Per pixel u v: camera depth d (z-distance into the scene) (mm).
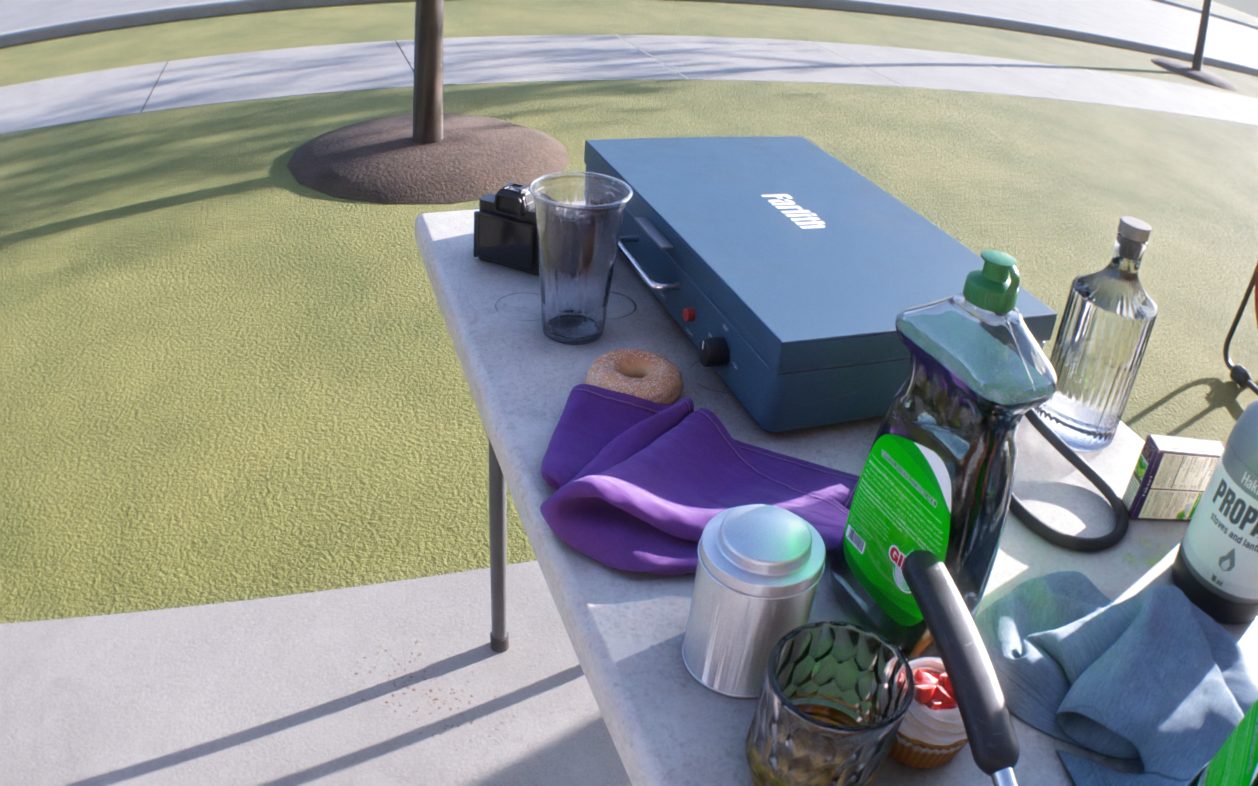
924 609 495
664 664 591
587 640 612
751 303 815
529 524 727
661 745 535
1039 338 865
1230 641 589
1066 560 697
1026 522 729
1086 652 580
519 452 777
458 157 3407
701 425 784
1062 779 512
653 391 828
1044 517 744
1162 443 718
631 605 636
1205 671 549
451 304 995
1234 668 570
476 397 885
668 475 727
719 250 907
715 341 853
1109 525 738
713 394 874
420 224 1174
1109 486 766
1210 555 625
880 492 592
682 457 749
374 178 3209
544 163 3481
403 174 3245
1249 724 403
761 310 805
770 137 1257
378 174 3239
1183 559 659
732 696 569
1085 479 795
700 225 958
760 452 798
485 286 1029
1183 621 586
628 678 579
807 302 826
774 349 772
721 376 878
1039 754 531
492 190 3240
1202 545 634
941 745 505
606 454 749
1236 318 2530
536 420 817
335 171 3260
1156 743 507
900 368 819
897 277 890
